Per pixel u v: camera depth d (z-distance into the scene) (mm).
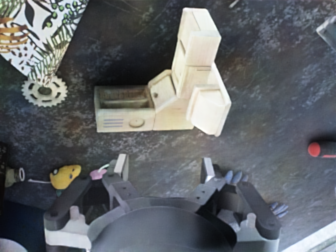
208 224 169
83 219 214
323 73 692
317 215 1205
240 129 766
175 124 601
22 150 676
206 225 167
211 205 234
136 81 611
